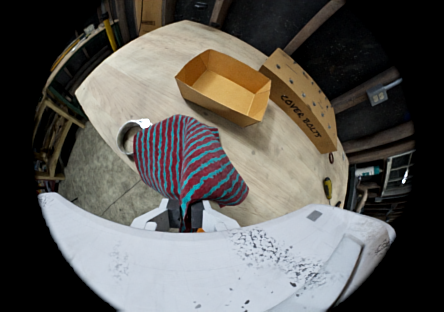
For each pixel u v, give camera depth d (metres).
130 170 0.774
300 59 0.357
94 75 0.140
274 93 0.274
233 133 0.239
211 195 0.084
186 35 0.271
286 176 0.262
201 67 0.224
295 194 0.263
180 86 0.175
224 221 0.056
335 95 0.371
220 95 0.248
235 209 0.207
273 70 0.224
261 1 0.167
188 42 0.264
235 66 0.228
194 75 0.217
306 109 0.250
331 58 0.237
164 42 0.237
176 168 0.161
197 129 0.149
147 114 0.190
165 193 0.158
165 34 0.247
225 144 0.228
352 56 0.138
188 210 0.070
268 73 0.230
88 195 0.519
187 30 0.282
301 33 0.204
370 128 0.281
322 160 0.342
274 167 0.255
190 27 0.293
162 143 0.166
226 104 0.247
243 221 0.207
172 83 0.219
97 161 0.647
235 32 0.246
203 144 0.123
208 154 0.113
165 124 0.168
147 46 0.216
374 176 0.394
